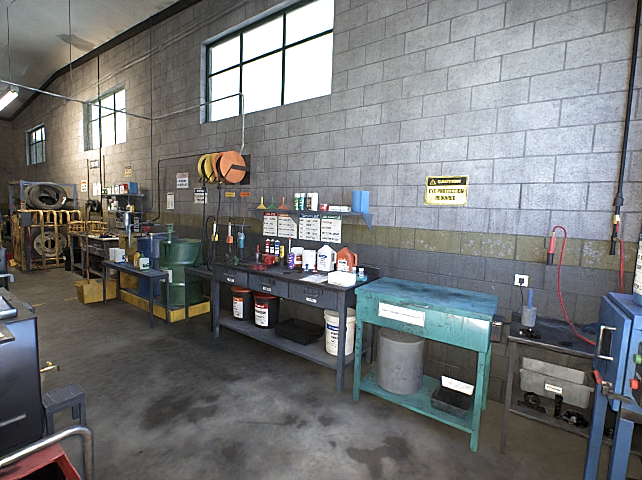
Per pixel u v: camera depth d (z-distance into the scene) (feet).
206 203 14.902
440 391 7.713
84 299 14.544
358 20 9.713
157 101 17.114
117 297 15.736
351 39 9.896
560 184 6.997
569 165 6.883
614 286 6.556
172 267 13.182
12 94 17.256
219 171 12.031
